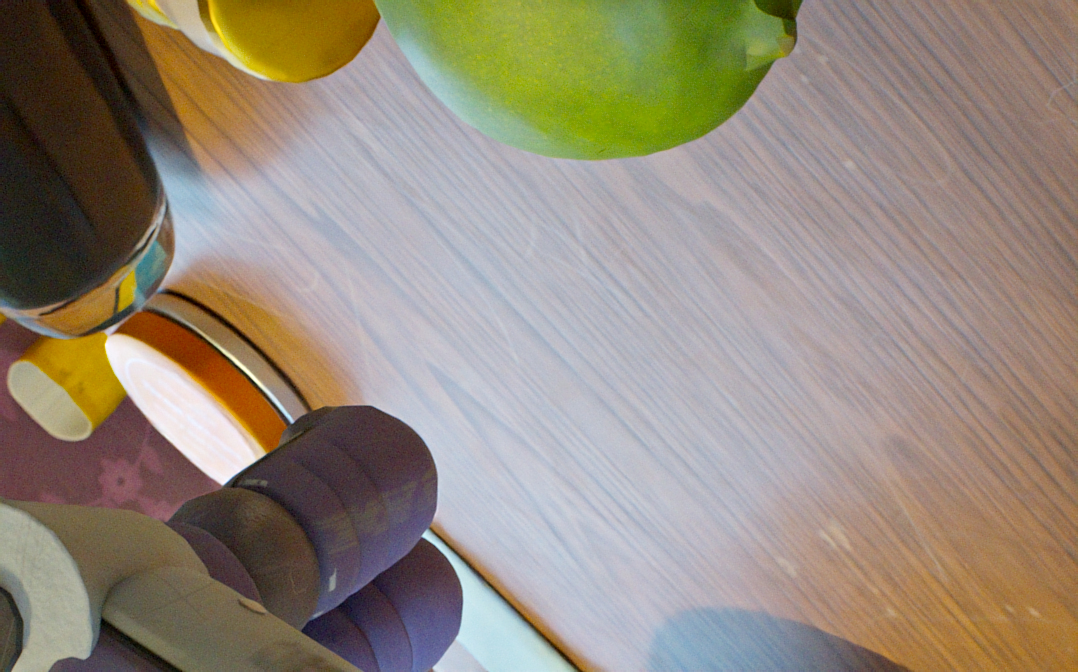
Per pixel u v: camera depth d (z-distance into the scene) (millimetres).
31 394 2238
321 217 592
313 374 686
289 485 217
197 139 607
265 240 630
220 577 206
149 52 584
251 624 164
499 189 512
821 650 587
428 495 227
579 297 527
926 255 416
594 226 495
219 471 749
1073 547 460
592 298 523
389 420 227
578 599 680
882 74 383
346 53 461
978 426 450
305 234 608
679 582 617
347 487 219
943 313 427
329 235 598
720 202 452
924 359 444
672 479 569
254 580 211
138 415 2344
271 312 670
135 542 172
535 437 608
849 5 374
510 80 339
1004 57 357
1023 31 349
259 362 699
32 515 164
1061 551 464
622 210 481
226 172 612
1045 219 382
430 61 346
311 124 552
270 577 212
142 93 608
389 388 653
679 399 532
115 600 163
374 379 655
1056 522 457
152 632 162
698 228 466
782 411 502
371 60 506
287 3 451
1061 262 389
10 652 163
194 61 570
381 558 224
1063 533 458
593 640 698
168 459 2355
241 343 698
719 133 432
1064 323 402
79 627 162
